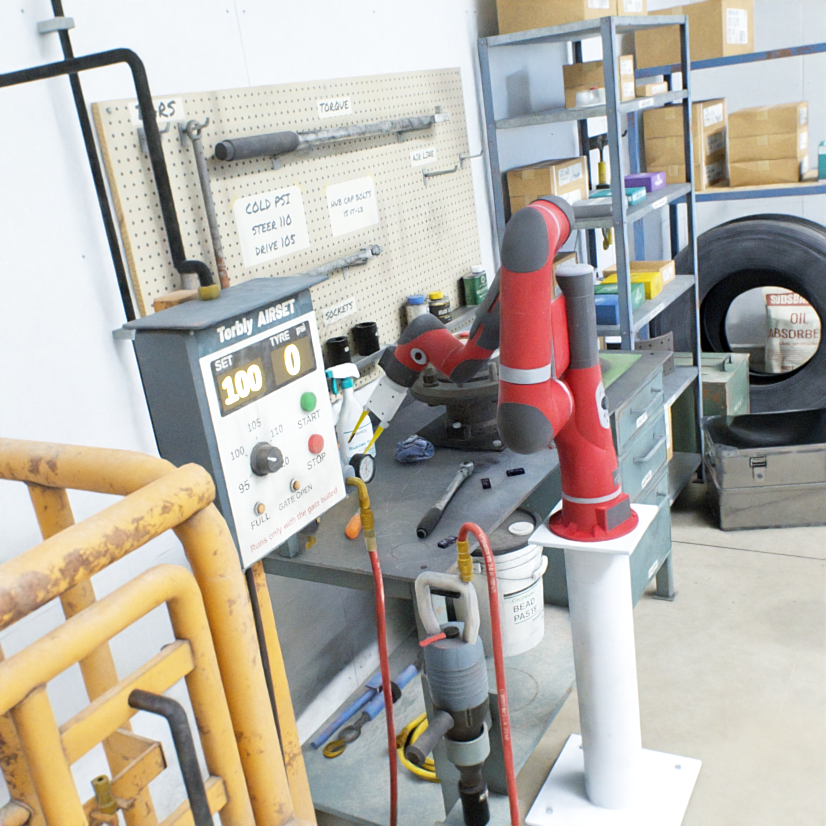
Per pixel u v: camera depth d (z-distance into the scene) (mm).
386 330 2827
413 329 2209
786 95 5219
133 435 2049
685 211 5497
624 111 3110
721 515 3770
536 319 1868
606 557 2182
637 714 2367
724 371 4242
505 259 1858
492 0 3331
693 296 4001
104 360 1971
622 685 2301
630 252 4724
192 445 1316
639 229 4571
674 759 2564
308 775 2423
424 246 2985
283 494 1431
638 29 3600
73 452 1227
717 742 2623
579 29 3009
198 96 2119
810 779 2443
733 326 5811
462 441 2529
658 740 2664
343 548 2039
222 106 2185
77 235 1895
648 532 3031
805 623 3104
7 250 1764
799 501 3695
